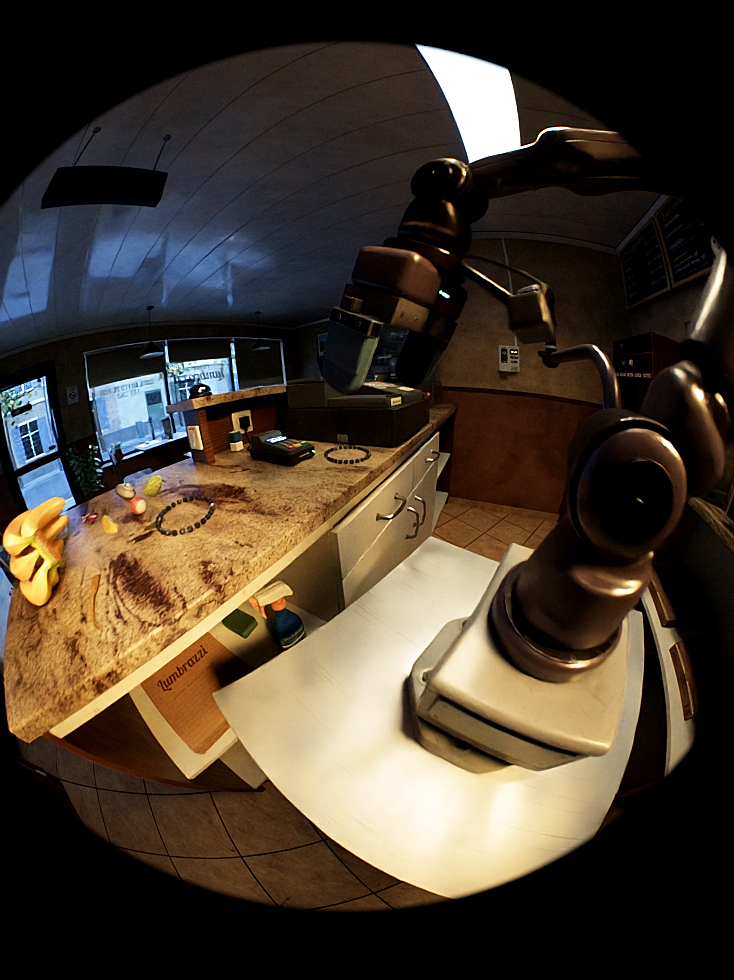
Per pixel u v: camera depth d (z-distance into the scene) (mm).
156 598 204
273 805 273
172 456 3043
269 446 621
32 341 893
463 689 116
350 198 882
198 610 210
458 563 467
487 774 102
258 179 600
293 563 583
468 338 1574
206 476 570
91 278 791
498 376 1567
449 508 2086
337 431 750
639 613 195
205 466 653
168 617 183
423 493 1063
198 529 341
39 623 105
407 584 433
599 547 87
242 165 458
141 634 156
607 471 78
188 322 2738
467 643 151
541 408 1465
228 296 2288
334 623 363
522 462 1686
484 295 1361
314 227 1209
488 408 1699
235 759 386
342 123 267
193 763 199
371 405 667
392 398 667
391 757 154
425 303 141
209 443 652
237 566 265
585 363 1136
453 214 93
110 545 286
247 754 415
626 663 71
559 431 1436
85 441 1892
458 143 305
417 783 115
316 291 2645
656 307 412
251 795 297
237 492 467
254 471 577
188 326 2778
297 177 642
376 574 695
